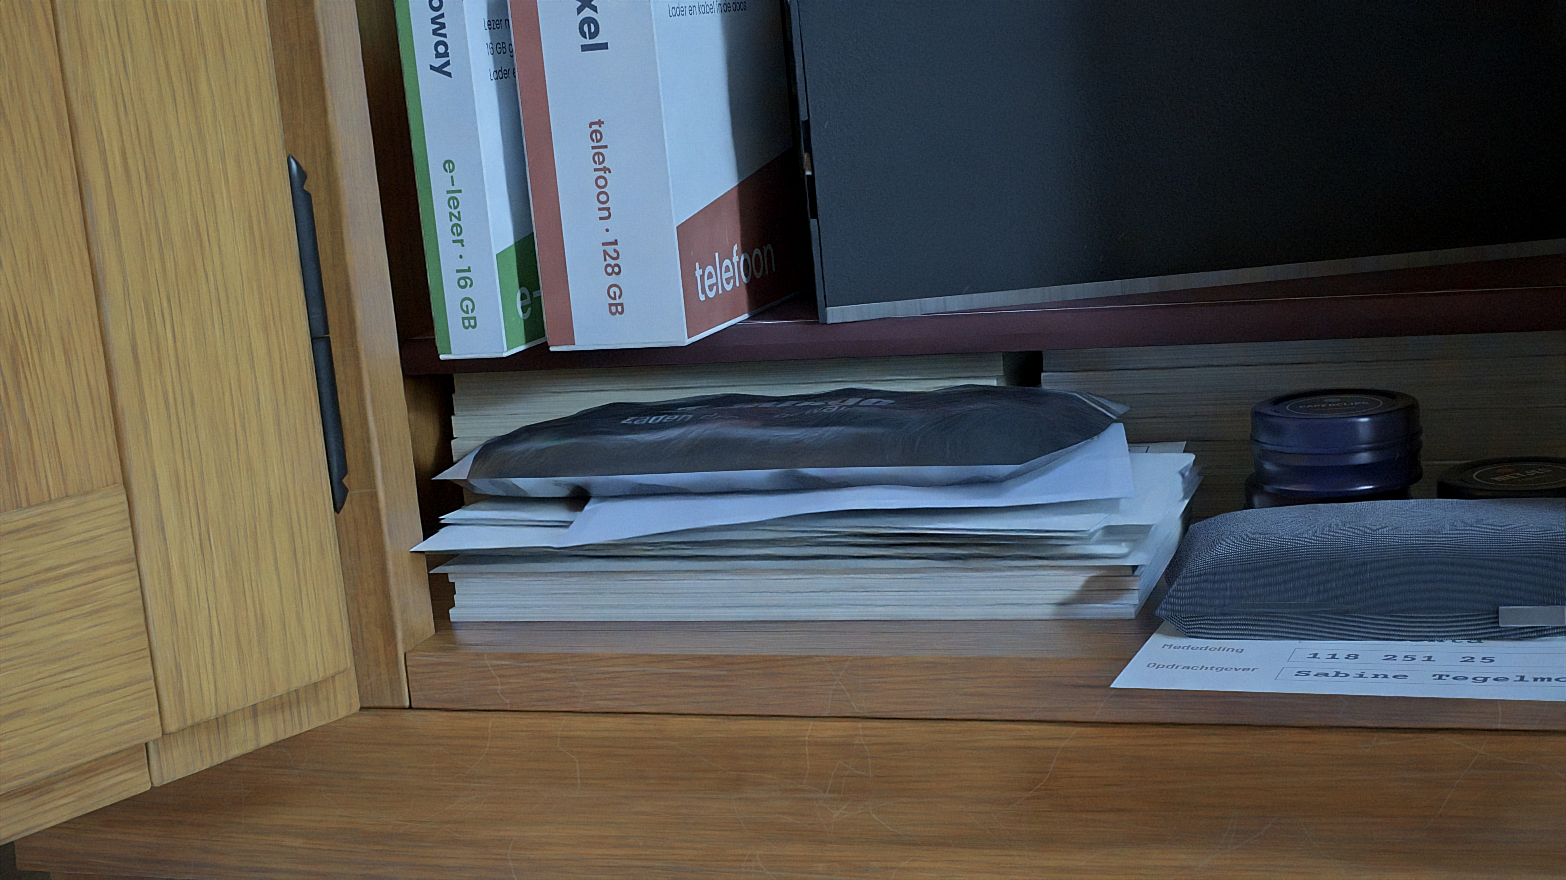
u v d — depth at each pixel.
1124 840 0.581
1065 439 0.643
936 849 0.592
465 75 0.712
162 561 0.593
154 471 0.590
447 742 0.662
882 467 0.636
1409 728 0.569
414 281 0.823
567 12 0.705
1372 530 0.587
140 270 0.583
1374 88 0.722
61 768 0.573
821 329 0.740
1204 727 0.586
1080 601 0.632
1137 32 0.719
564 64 0.709
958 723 0.608
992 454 0.623
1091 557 0.627
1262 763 0.578
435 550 0.696
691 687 0.636
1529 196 0.729
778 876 0.605
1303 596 0.586
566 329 0.727
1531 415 0.696
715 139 0.742
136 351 0.584
